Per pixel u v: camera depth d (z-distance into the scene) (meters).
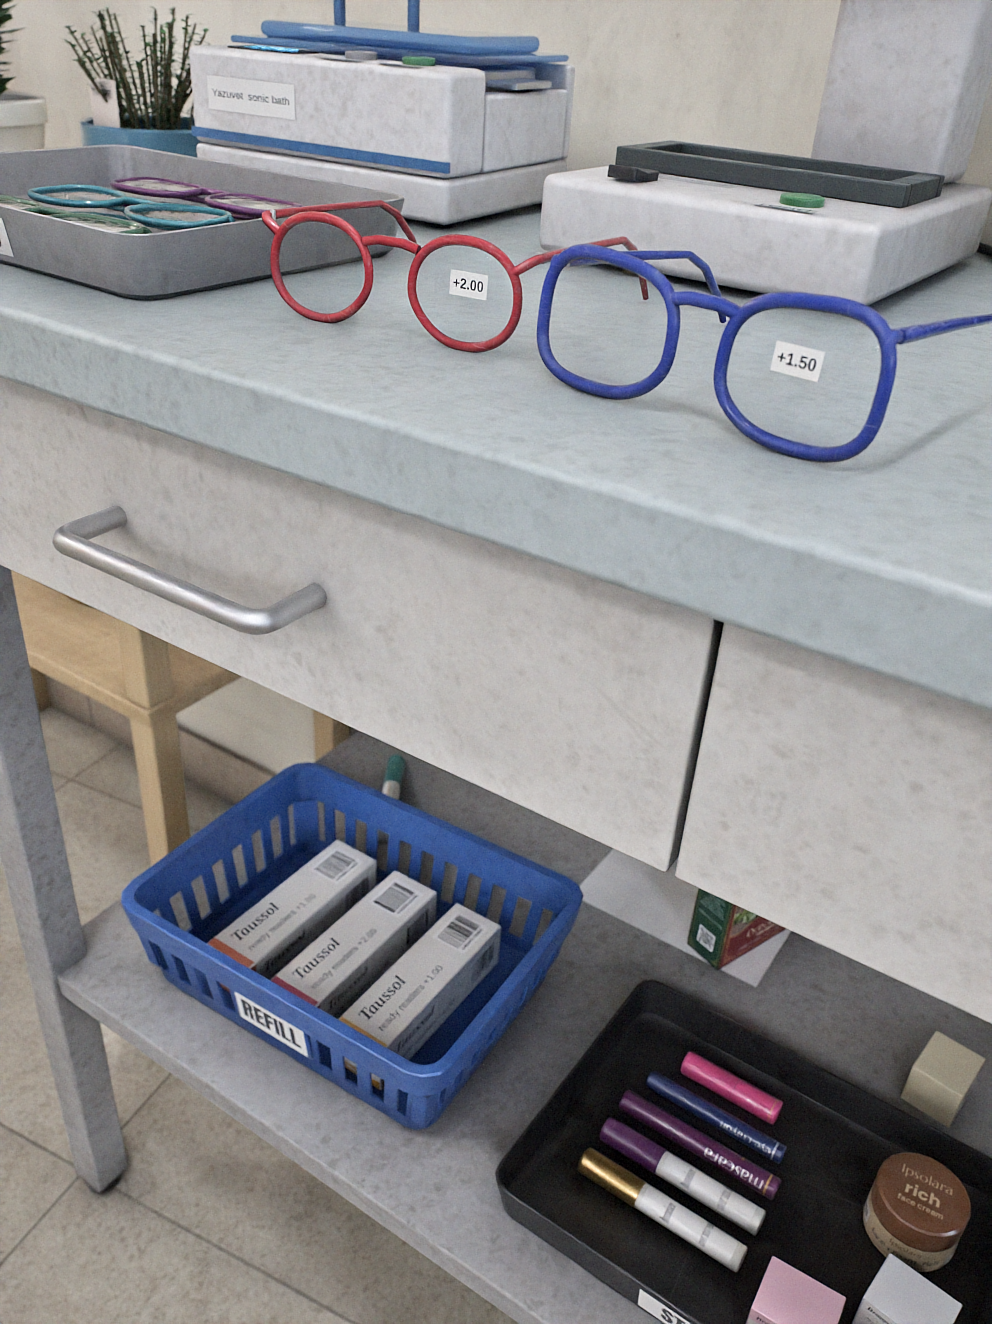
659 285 0.373
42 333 0.456
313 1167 0.750
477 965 0.864
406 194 0.671
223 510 0.484
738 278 0.552
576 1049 0.835
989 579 0.289
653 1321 0.665
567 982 0.891
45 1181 1.035
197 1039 0.823
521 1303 0.670
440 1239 0.701
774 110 0.772
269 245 0.525
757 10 0.752
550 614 0.403
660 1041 0.842
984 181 0.718
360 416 0.377
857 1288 0.686
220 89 0.711
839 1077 0.784
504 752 0.447
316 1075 0.802
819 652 0.315
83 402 0.460
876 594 0.297
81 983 0.862
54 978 0.866
